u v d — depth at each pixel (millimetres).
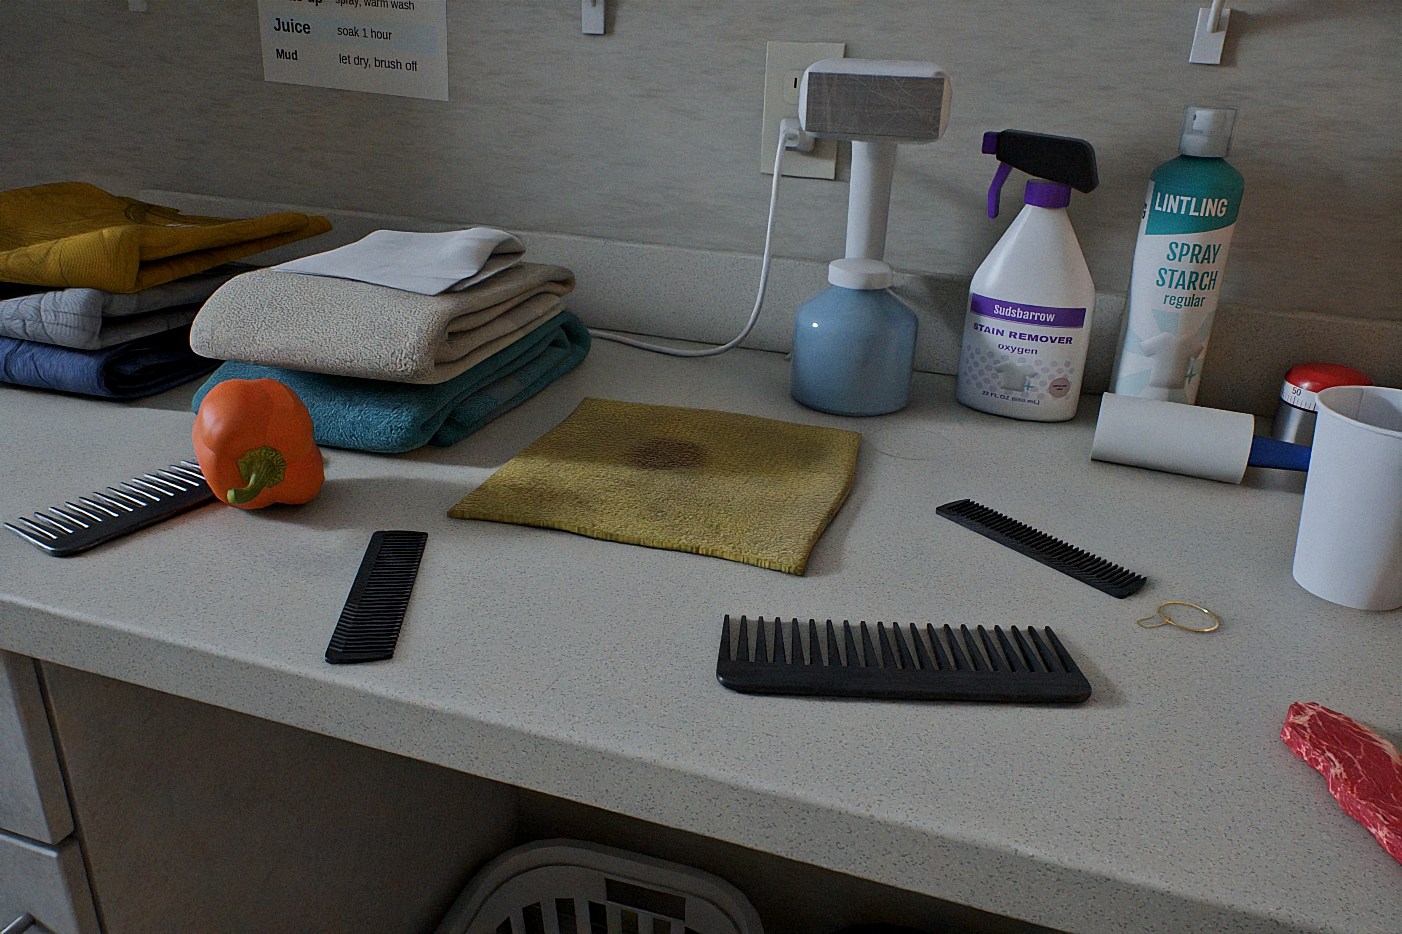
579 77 1011
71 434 788
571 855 1296
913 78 756
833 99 771
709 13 952
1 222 921
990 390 886
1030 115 900
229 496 631
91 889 729
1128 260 917
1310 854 435
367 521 676
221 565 619
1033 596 619
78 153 1232
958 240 956
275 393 680
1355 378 817
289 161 1146
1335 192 850
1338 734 492
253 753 860
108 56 1170
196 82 1147
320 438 770
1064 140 811
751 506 707
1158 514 727
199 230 876
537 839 1404
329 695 526
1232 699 532
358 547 644
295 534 657
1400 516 587
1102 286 931
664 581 620
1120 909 427
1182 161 798
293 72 1105
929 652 561
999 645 570
